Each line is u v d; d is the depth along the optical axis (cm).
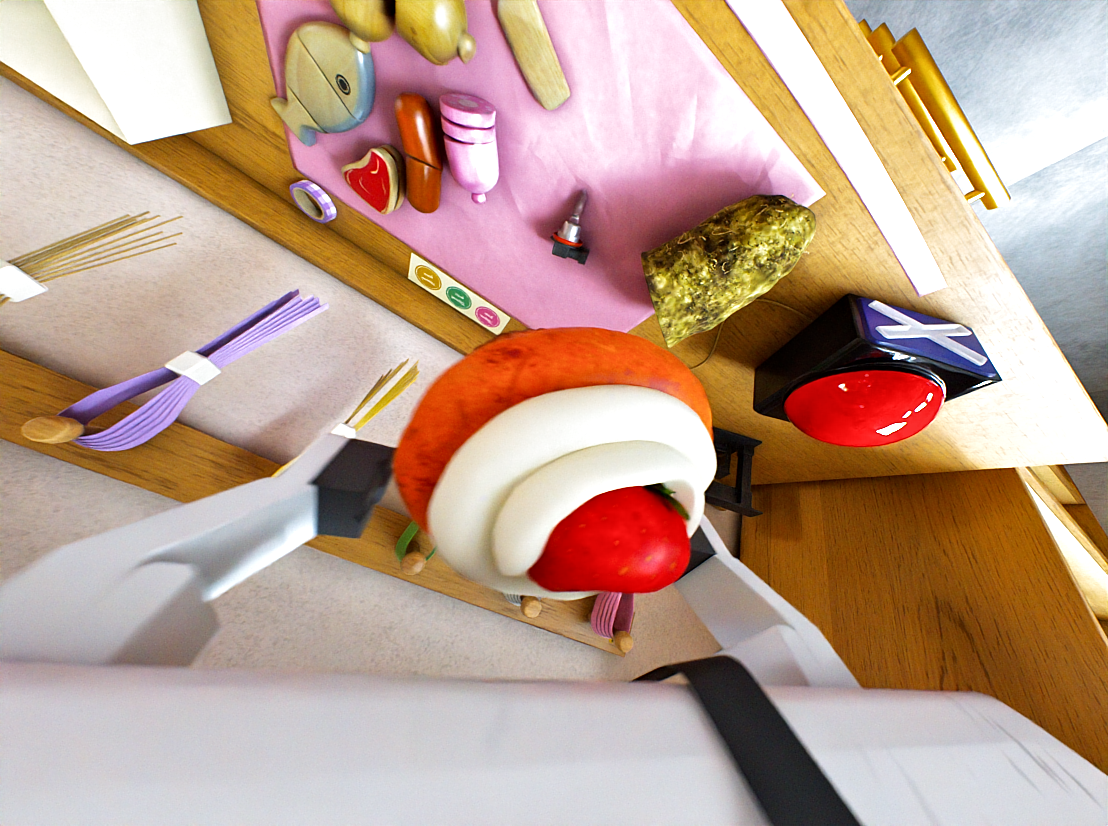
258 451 30.2
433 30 18.4
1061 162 65.3
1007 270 21.3
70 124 31.7
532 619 35.6
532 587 6.5
